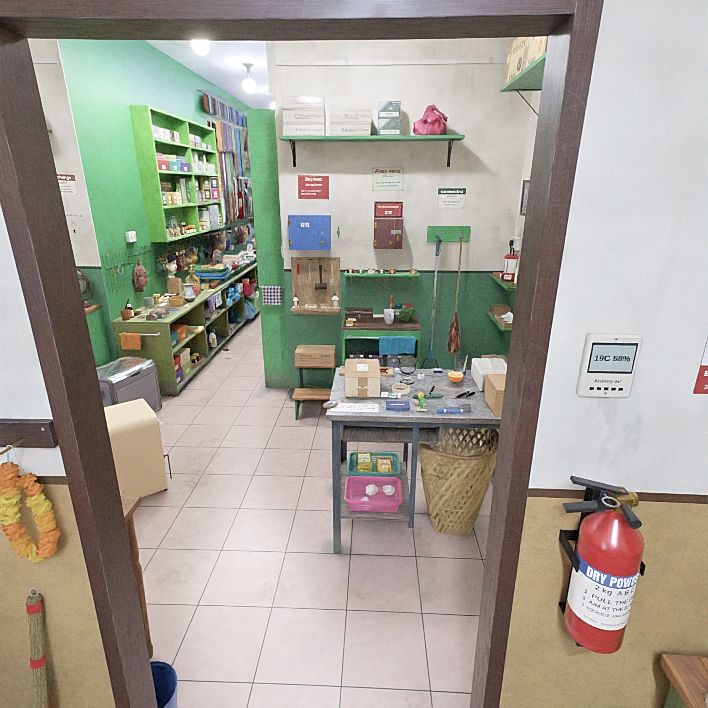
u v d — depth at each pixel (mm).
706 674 1015
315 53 3361
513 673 1165
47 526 993
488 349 4030
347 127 3354
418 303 3923
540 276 839
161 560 2443
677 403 914
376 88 3415
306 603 2191
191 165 5384
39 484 985
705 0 705
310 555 2470
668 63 732
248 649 1981
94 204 3848
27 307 901
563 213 802
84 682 1239
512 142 3493
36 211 870
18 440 985
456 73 3364
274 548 2517
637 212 803
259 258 4107
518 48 2791
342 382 2539
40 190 880
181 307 4579
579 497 993
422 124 3332
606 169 783
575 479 887
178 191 5200
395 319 3815
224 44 4728
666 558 1033
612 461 961
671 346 877
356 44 3332
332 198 3677
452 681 1859
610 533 890
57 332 929
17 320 917
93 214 3835
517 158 3527
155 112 4652
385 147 3540
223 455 3377
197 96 6004
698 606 1071
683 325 863
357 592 2249
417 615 2133
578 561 931
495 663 1149
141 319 4166
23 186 839
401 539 2582
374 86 3412
